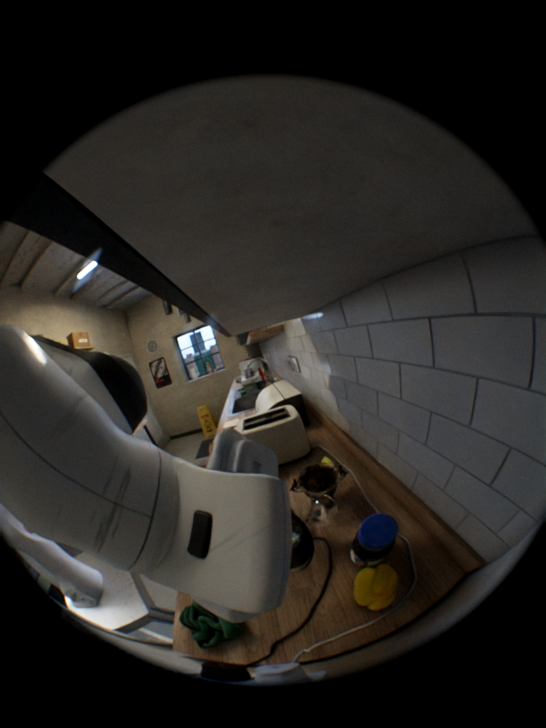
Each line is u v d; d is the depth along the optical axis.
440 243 0.064
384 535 0.132
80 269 0.803
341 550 0.215
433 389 0.177
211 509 0.052
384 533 0.135
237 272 0.113
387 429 0.321
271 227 0.064
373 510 0.283
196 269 0.087
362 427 0.443
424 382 0.194
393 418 0.294
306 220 0.061
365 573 0.118
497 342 0.059
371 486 0.359
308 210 0.052
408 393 0.237
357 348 0.365
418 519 0.185
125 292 1.967
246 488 0.058
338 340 0.441
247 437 0.552
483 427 0.087
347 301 0.333
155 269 0.068
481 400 0.092
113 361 0.113
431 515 0.153
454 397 0.138
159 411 3.081
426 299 0.144
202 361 3.200
